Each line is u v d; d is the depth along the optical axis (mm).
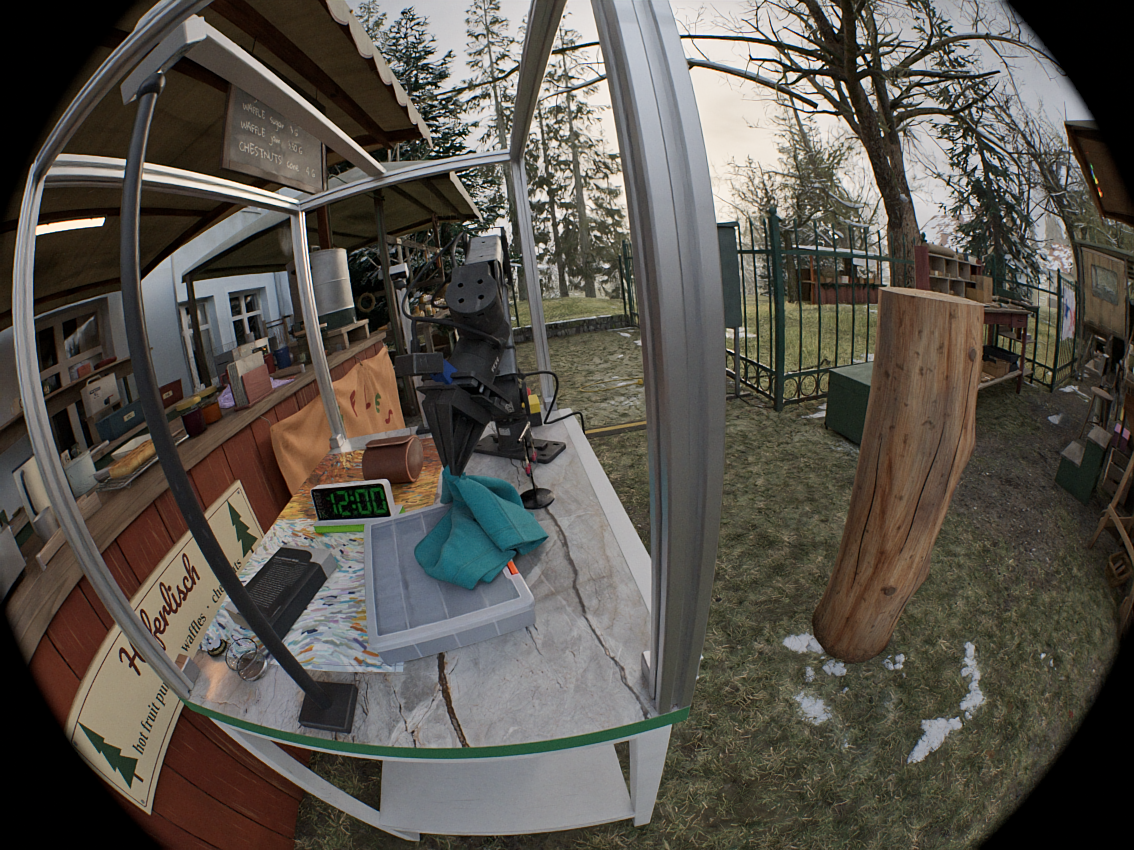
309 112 363
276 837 273
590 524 557
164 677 188
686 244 157
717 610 1198
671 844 466
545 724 273
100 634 192
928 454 605
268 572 429
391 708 282
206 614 516
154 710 226
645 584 435
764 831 428
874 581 748
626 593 422
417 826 411
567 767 579
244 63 177
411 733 257
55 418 880
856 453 1935
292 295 1599
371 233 5090
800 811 445
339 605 418
